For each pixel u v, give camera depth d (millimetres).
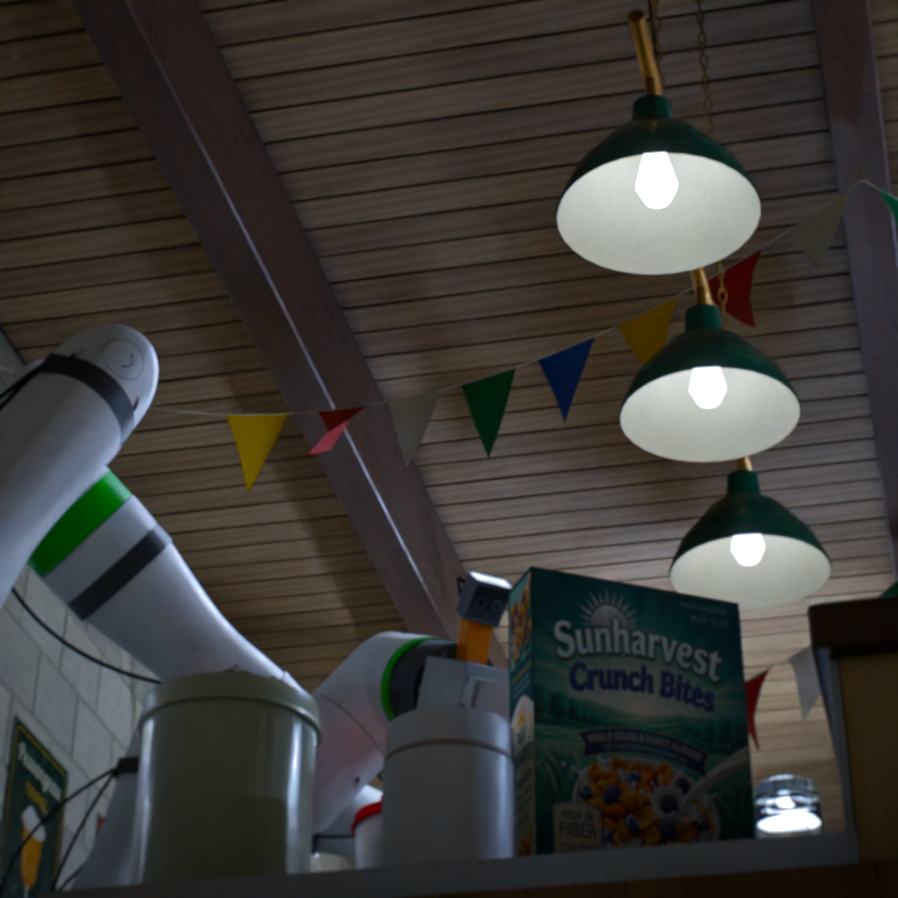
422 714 1850
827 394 6559
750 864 1665
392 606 7685
